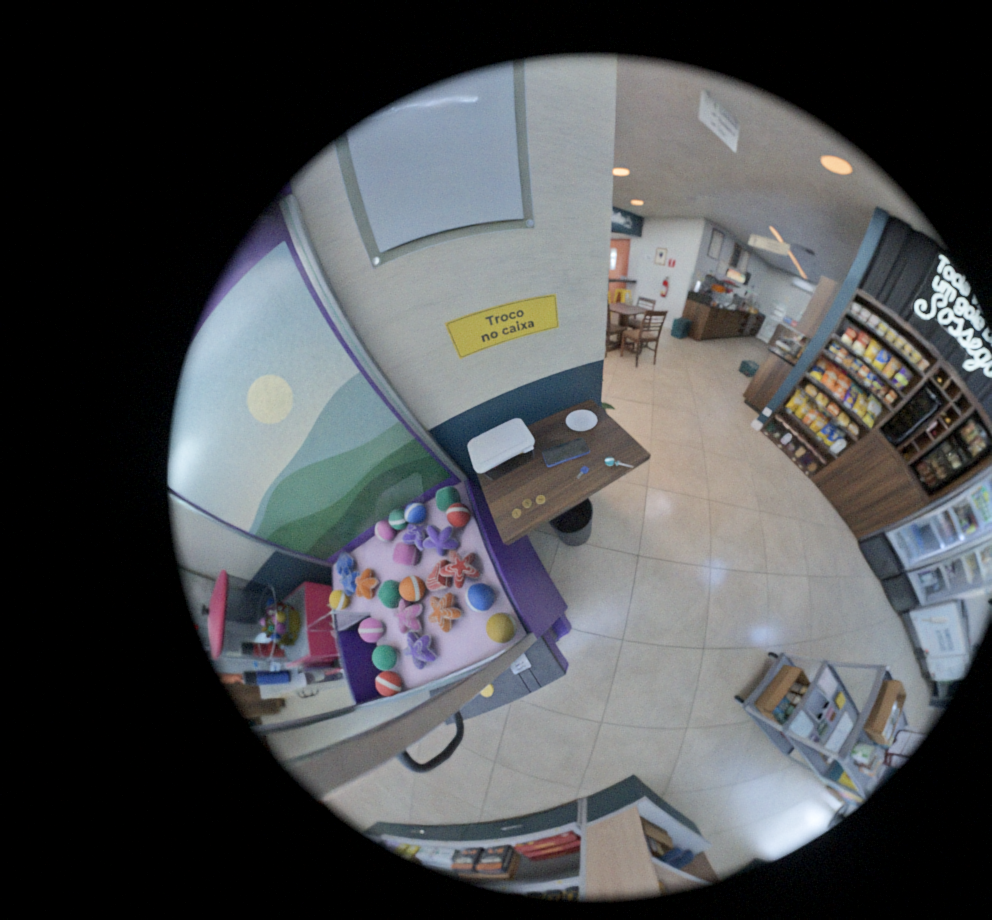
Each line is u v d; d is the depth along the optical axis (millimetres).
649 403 2247
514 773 444
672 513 1494
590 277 398
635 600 1155
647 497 1571
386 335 240
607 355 2974
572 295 421
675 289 3329
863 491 1067
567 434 675
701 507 1520
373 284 154
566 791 386
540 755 555
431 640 350
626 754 570
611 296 4637
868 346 608
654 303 2600
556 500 539
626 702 788
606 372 2636
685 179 753
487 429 603
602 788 407
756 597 1094
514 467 598
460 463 626
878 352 547
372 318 197
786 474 1718
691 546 1346
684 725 659
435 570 424
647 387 2445
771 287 3656
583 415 715
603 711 757
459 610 399
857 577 983
